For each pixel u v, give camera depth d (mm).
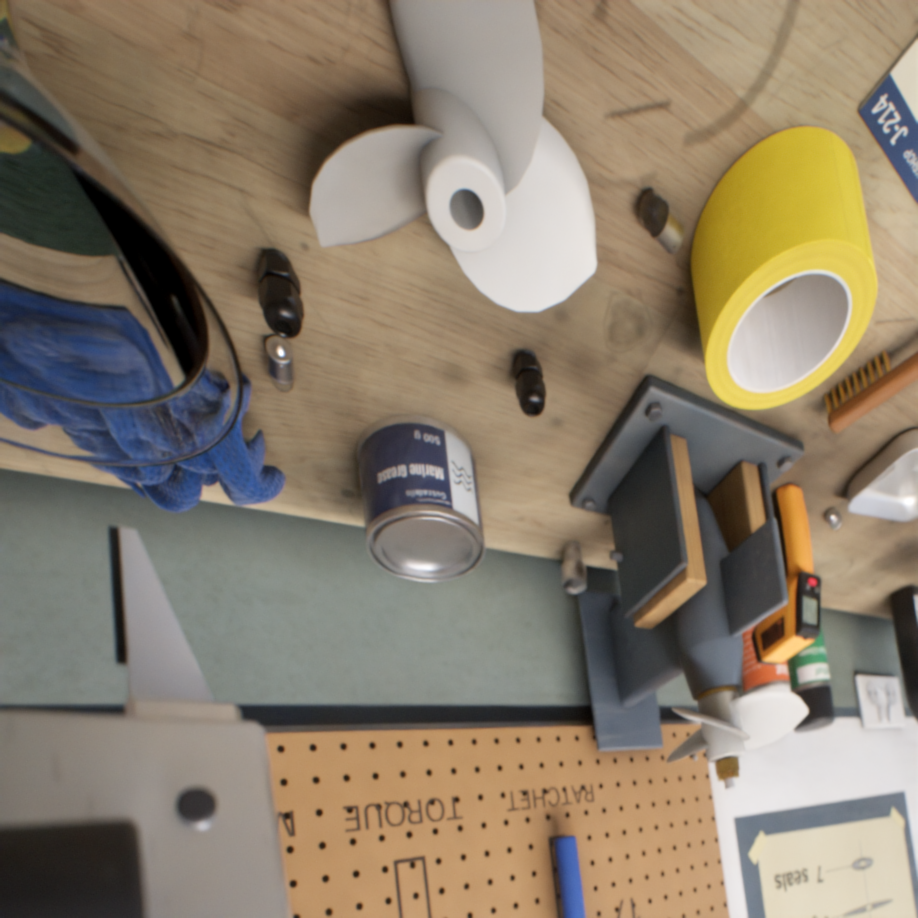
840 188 295
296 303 306
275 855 103
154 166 260
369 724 538
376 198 267
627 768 678
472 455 471
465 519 443
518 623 642
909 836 1061
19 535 412
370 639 548
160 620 128
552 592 674
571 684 673
